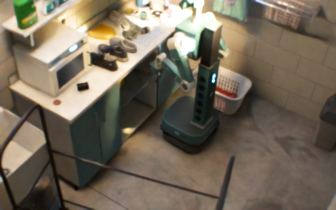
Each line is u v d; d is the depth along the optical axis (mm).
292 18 3702
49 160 2940
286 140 4133
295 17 3672
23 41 3004
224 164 3897
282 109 4449
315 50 3876
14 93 3245
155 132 4155
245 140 4118
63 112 3030
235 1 3716
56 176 3094
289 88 4288
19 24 2813
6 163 3114
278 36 4017
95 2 3745
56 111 3034
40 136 2989
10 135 2357
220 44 3606
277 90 4388
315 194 3672
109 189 3655
